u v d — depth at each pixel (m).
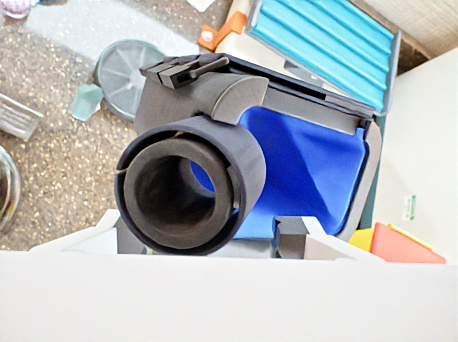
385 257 0.358
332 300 0.074
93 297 0.071
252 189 0.109
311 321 0.068
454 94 0.528
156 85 0.237
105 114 0.454
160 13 0.518
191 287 0.076
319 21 0.507
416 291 0.079
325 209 0.193
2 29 0.422
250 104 0.119
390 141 0.597
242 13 0.506
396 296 0.077
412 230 0.497
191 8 0.544
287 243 0.124
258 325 0.067
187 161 0.145
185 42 0.527
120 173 0.110
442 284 0.082
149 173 0.112
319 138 0.213
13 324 0.063
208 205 0.132
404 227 0.510
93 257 0.085
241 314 0.069
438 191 0.487
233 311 0.070
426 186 0.506
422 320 0.070
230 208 0.103
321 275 0.083
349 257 0.109
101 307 0.069
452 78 0.542
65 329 0.063
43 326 0.063
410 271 0.086
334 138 0.199
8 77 0.414
